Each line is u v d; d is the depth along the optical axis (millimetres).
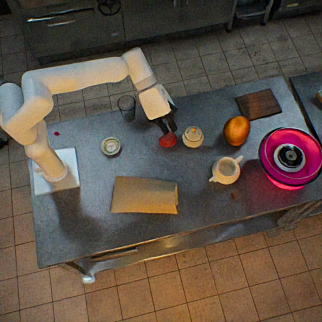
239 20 3289
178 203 1646
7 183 2649
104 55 3133
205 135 1789
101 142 1776
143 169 1716
